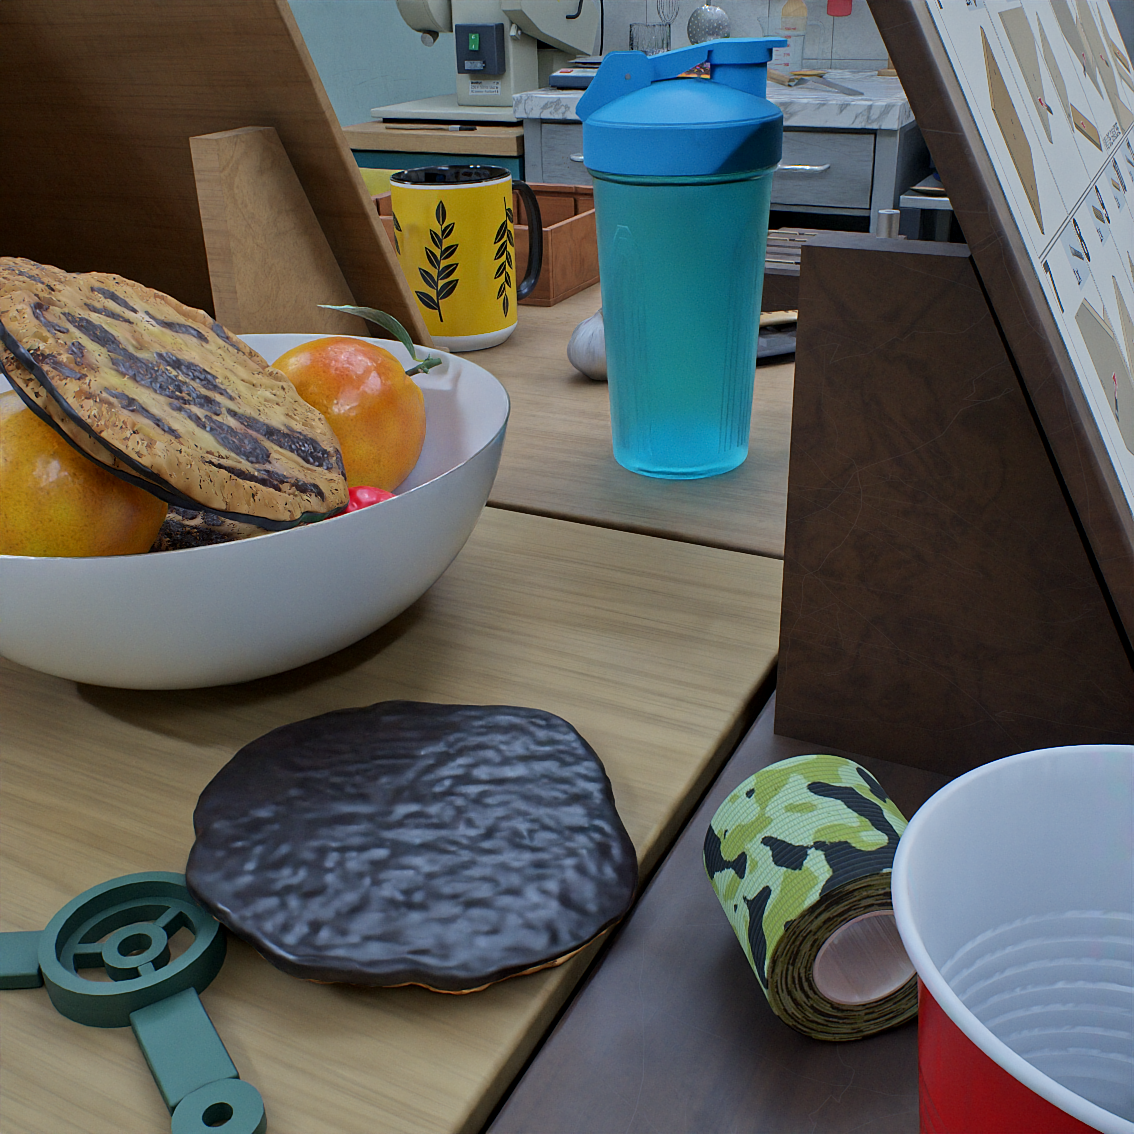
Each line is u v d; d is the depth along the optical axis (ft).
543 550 1.943
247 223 2.232
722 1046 1.050
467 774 1.325
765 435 2.377
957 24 1.101
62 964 1.130
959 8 1.127
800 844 1.019
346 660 1.652
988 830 0.744
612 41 9.726
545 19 8.565
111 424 1.240
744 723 1.544
